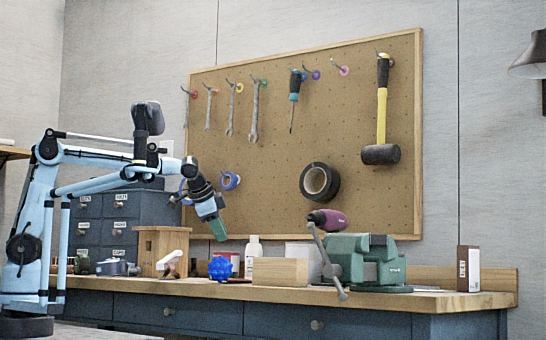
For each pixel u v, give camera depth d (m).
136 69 2.923
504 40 1.991
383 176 2.149
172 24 2.821
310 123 2.334
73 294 2.348
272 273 1.889
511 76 1.968
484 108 2.006
